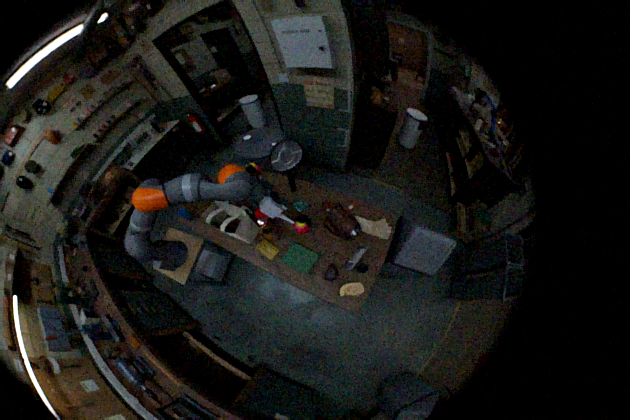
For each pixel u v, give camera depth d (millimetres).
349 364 913
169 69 1271
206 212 913
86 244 1439
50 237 1503
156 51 981
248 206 1089
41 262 1062
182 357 1084
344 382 814
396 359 729
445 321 647
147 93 1853
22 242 890
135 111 1896
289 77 977
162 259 1040
